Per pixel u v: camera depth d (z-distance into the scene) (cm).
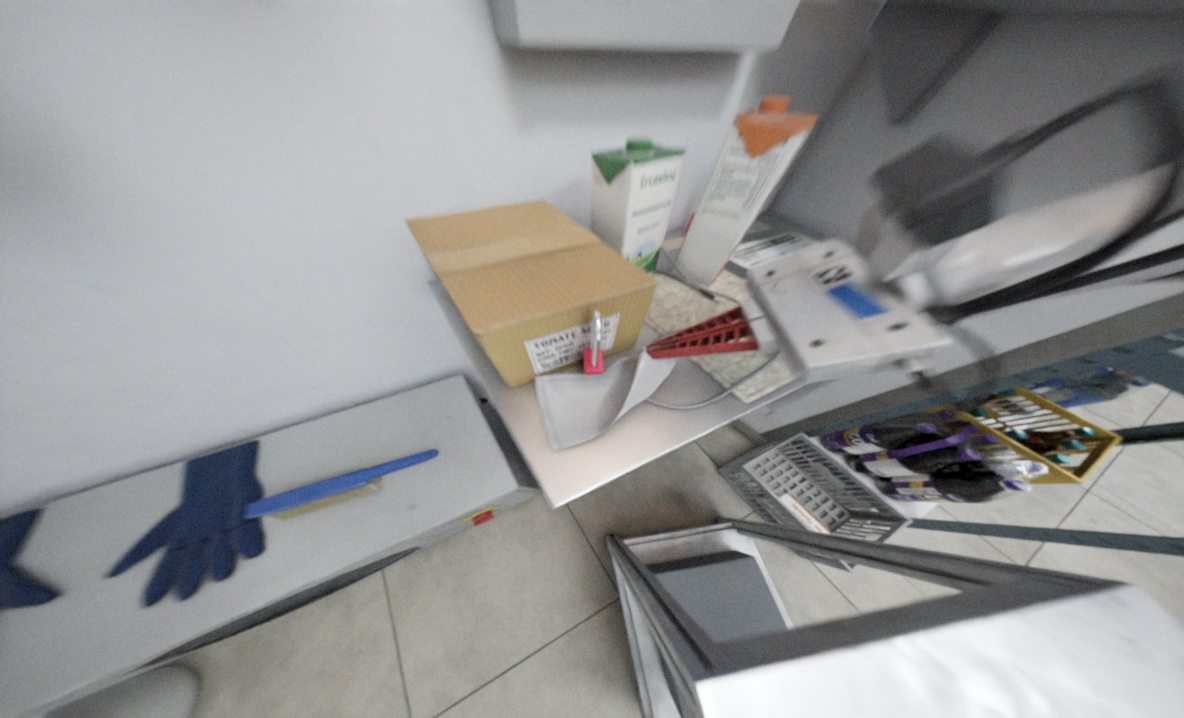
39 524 44.2
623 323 29.0
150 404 41.7
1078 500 105.6
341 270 36.8
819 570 89.1
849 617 26.5
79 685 34.0
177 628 37.4
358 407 59.2
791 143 25.8
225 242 29.5
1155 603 24.4
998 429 93.3
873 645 22.1
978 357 49.5
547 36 23.1
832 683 20.7
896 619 25.2
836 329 17.9
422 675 72.0
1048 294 12.8
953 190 10.8
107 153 21.9
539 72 28.5
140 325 32.6
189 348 37.2
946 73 37.8
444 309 38.7
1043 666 21.7
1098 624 23.4
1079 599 24.4
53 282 26.7
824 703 20.1
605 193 30.0
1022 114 35.2
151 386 39.4
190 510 45.6
